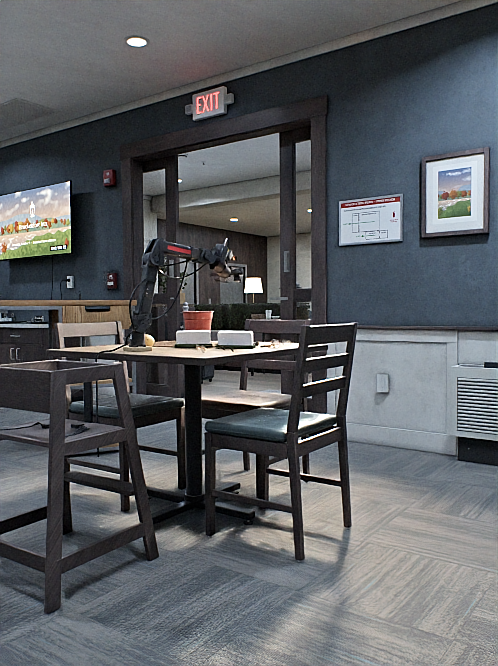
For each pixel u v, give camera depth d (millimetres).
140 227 5352
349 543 2325
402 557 2190
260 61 4408
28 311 6258
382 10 3670
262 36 4005
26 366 2200
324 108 4111
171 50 4208
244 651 1597
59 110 5444
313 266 4217
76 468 3469
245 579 2023
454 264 3661
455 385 3490
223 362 2145
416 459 3603
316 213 4186
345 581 2001
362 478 3211
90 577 2049
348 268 4080
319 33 3969
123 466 2685
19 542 2365
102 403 2853
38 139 6039
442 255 3702
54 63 4410
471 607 1820
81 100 5191
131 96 5105
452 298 3677
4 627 1730
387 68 3860
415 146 3773
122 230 5373
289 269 4538
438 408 3752
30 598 1903
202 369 7343
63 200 5640
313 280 4222
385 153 3892
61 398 1901
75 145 5706
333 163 4114
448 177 3637
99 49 4181
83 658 1572
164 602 1869
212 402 2940
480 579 2007
